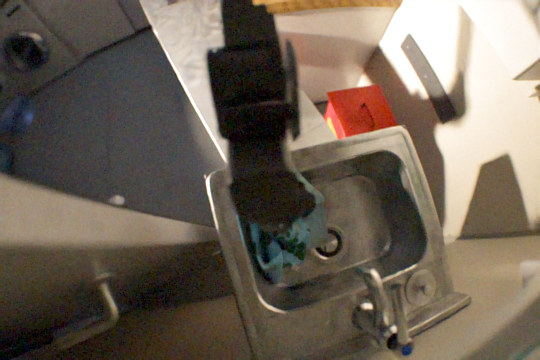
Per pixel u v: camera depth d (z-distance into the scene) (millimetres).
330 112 1009
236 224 395
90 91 1475
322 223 509
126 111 1428
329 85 1206
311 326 362
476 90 520
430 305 360
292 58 183
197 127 1394
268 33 171
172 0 750
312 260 504
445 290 367
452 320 299
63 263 129
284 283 495
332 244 507
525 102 366
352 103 934
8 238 70
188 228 376
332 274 493
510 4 212
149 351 521
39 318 251
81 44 1369
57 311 280
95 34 1354
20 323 208
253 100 198
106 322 214
